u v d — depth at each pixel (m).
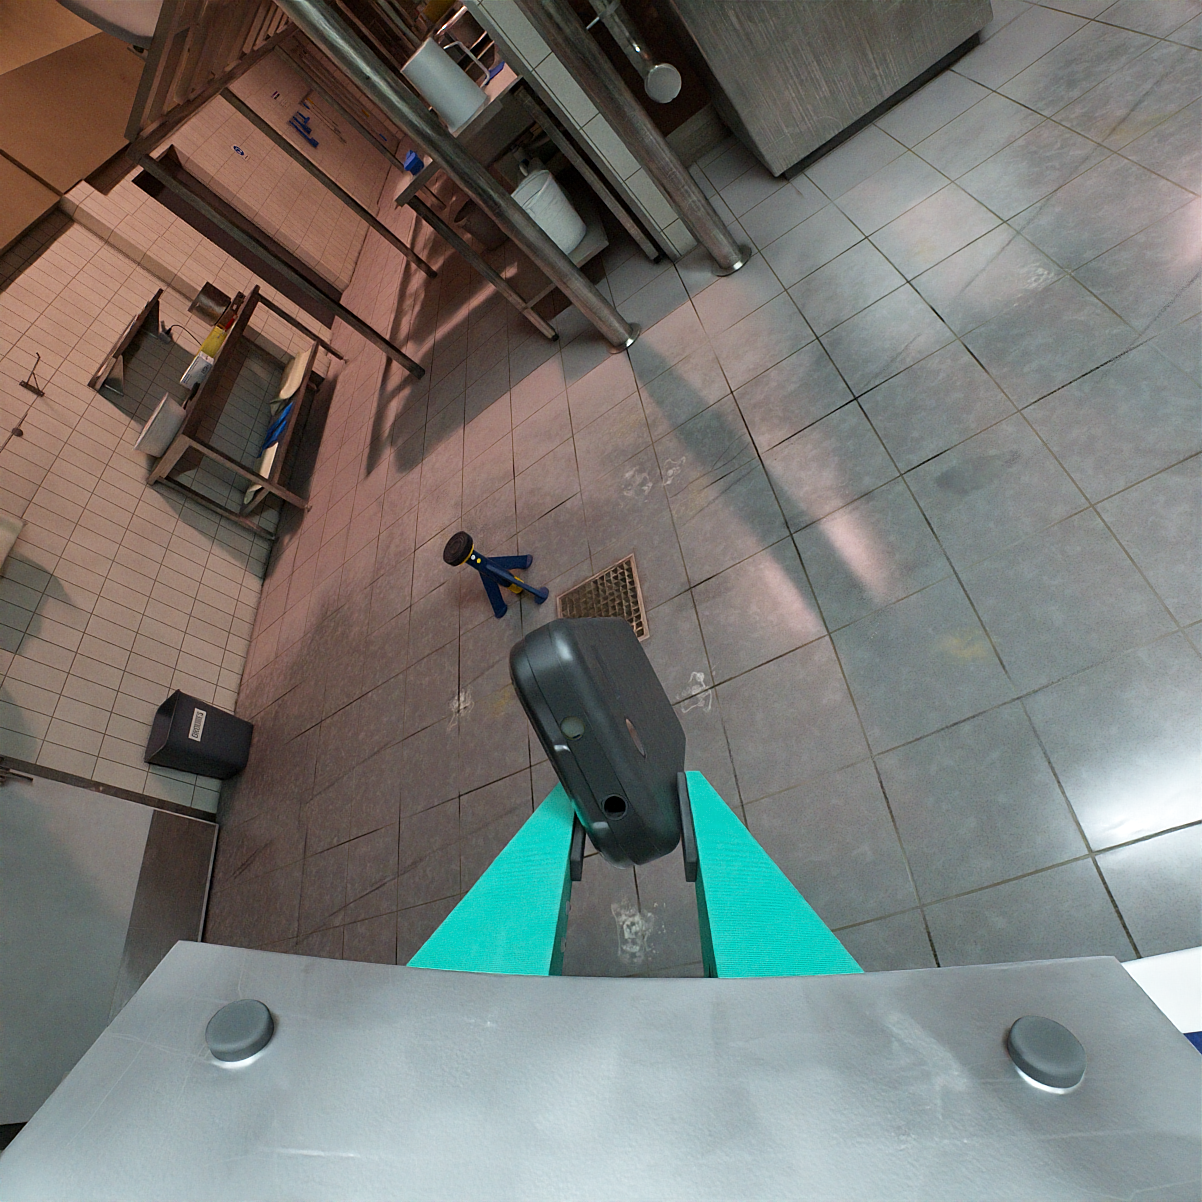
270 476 3.875
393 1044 0.053
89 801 2.572
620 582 1.923
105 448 3.451
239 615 3.767
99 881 2.462
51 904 2.281
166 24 2.238
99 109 4.352
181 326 4.082
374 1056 0.052
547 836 0.123
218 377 3.795
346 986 0.060
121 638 3.103
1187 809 0.865
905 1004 0.054
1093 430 1.188
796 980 0.059
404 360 3.595
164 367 4.040
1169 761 0.905
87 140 4.126
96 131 4.234
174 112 2.828
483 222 3.736
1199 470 1.029
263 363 4.864
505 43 1.809
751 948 0.091
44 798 2.429
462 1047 0.053
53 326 3.453
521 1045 0.053
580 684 0.119
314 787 2.568
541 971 0.088
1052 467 1.219
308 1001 0.058
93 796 2.594
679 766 0.173
